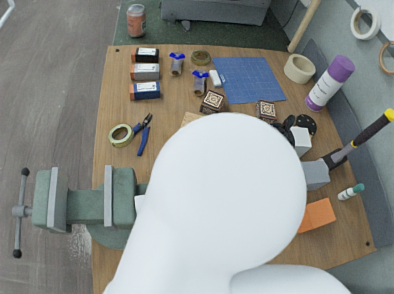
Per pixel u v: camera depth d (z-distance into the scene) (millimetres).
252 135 100
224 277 94
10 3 1976
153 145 586
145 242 91
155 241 89
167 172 93
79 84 1620
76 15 2024
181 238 88
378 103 572
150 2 927
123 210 359
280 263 493
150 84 631
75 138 1420
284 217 94
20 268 1006
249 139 99
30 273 1007
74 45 1810
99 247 457
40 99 1515
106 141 573
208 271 91
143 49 695
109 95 638
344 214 570
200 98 676
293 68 742
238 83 723
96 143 566
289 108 712
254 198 93
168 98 660
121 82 665
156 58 699
